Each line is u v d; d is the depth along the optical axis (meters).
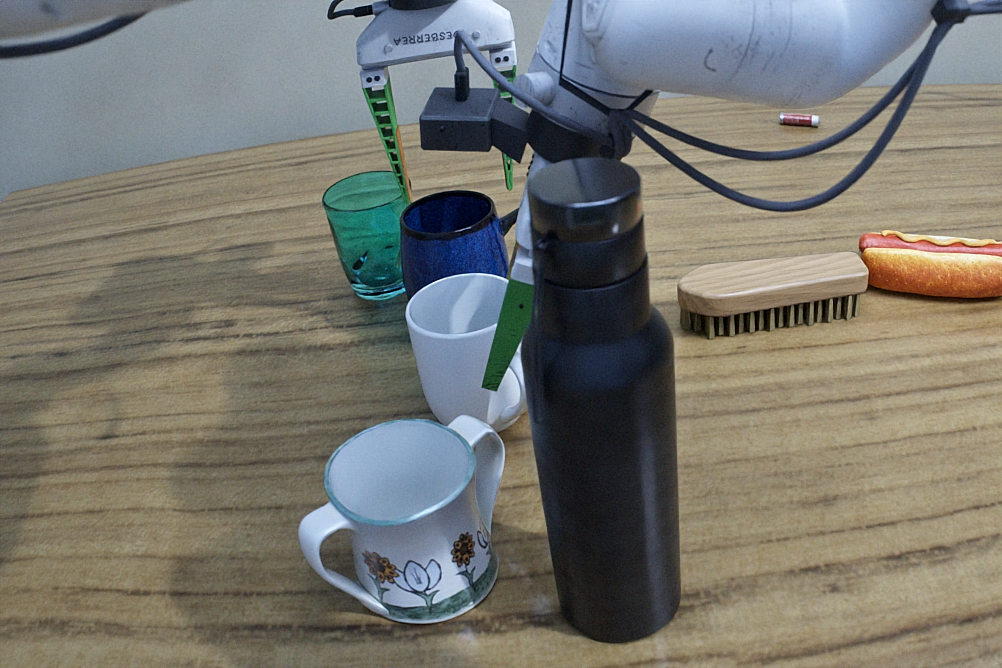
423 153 1.131
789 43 0.422
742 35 0.409
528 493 0.628
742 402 0.706
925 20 0.397
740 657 0.507
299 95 1.222
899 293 0.828
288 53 1.186
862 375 0.728
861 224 0.939
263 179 1.097
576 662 0.507
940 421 0.677
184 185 1.102
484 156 1.113
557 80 0.499
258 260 0.918
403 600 0.518
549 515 0.482
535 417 0.426
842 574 0.557
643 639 0.521
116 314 0.837
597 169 0.411
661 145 0.479
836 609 0.534
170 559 0.562
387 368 0.753
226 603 0.533
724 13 0.400
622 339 0.420
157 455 0.655
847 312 0.789
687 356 0.758
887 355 0.749
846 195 0.995
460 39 0.513
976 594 0.534
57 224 1.034
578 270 0.397
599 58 0.414
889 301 0.817
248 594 0.541
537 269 0.397
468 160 1.105
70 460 0.645
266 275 0.891
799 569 0.563
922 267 0.799
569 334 0.415
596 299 0.404
